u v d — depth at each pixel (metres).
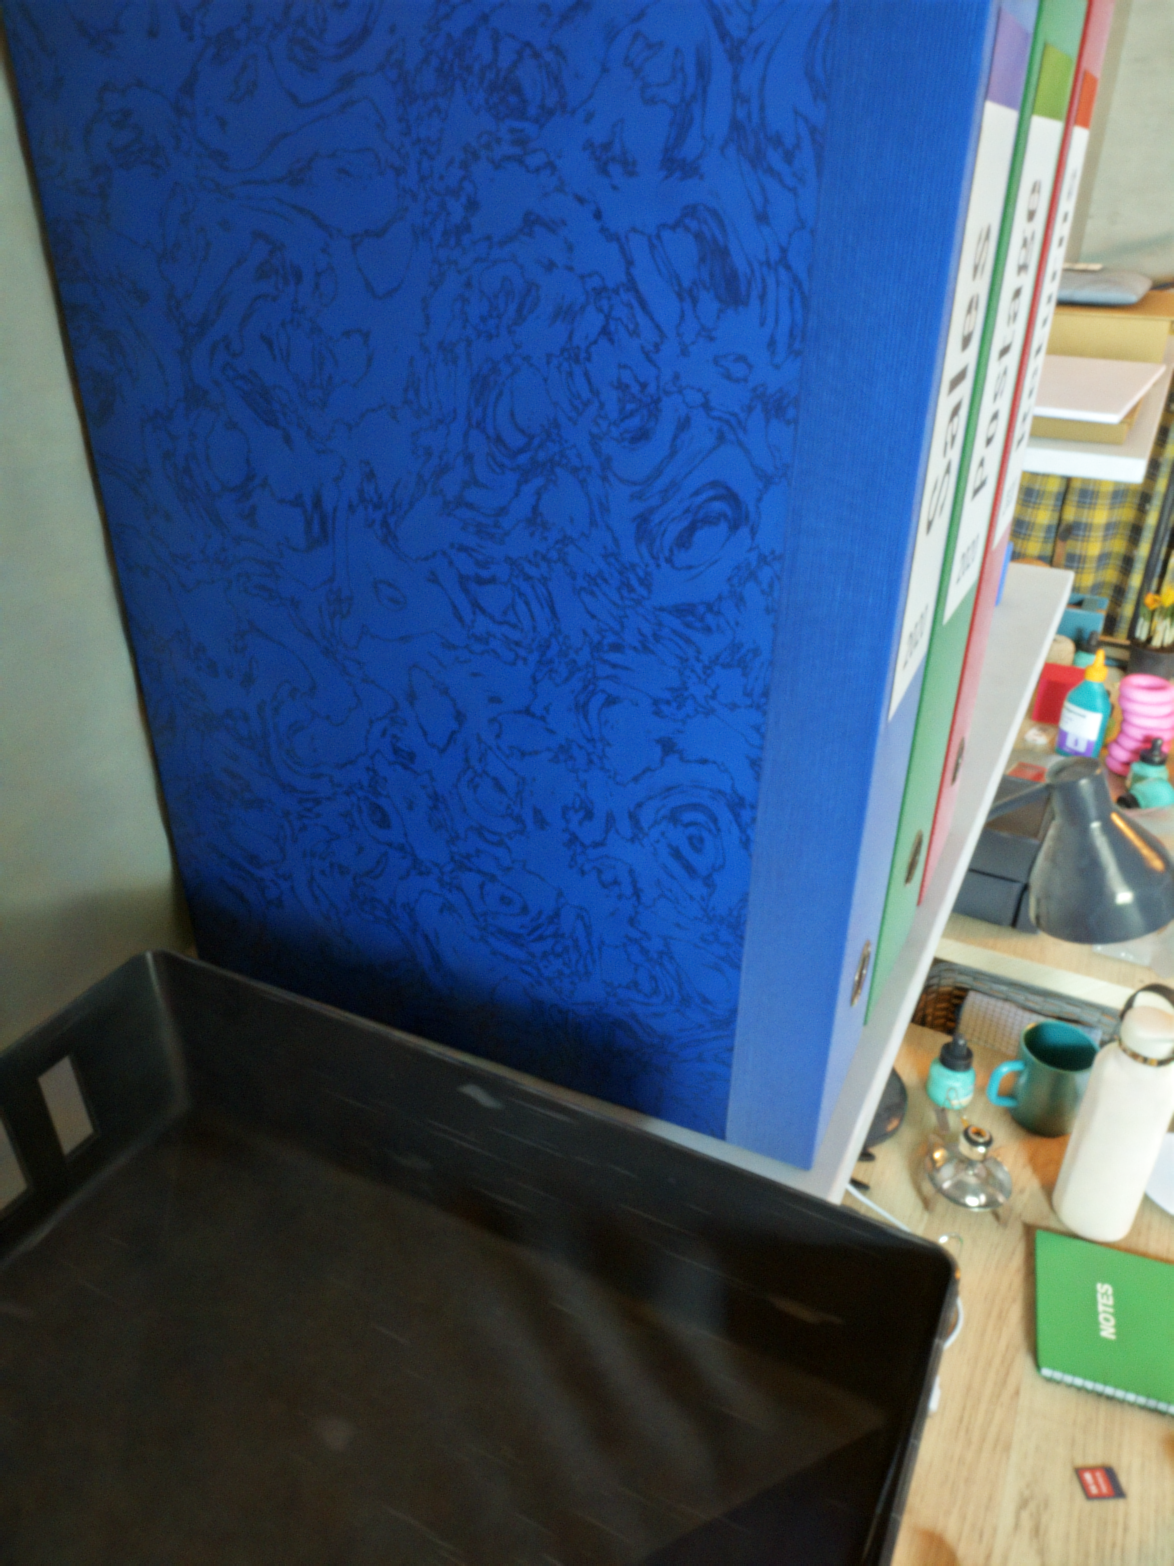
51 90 0.292
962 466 0.310
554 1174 0.301
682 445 0.263
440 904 0.368
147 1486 0.263
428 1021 0.397
